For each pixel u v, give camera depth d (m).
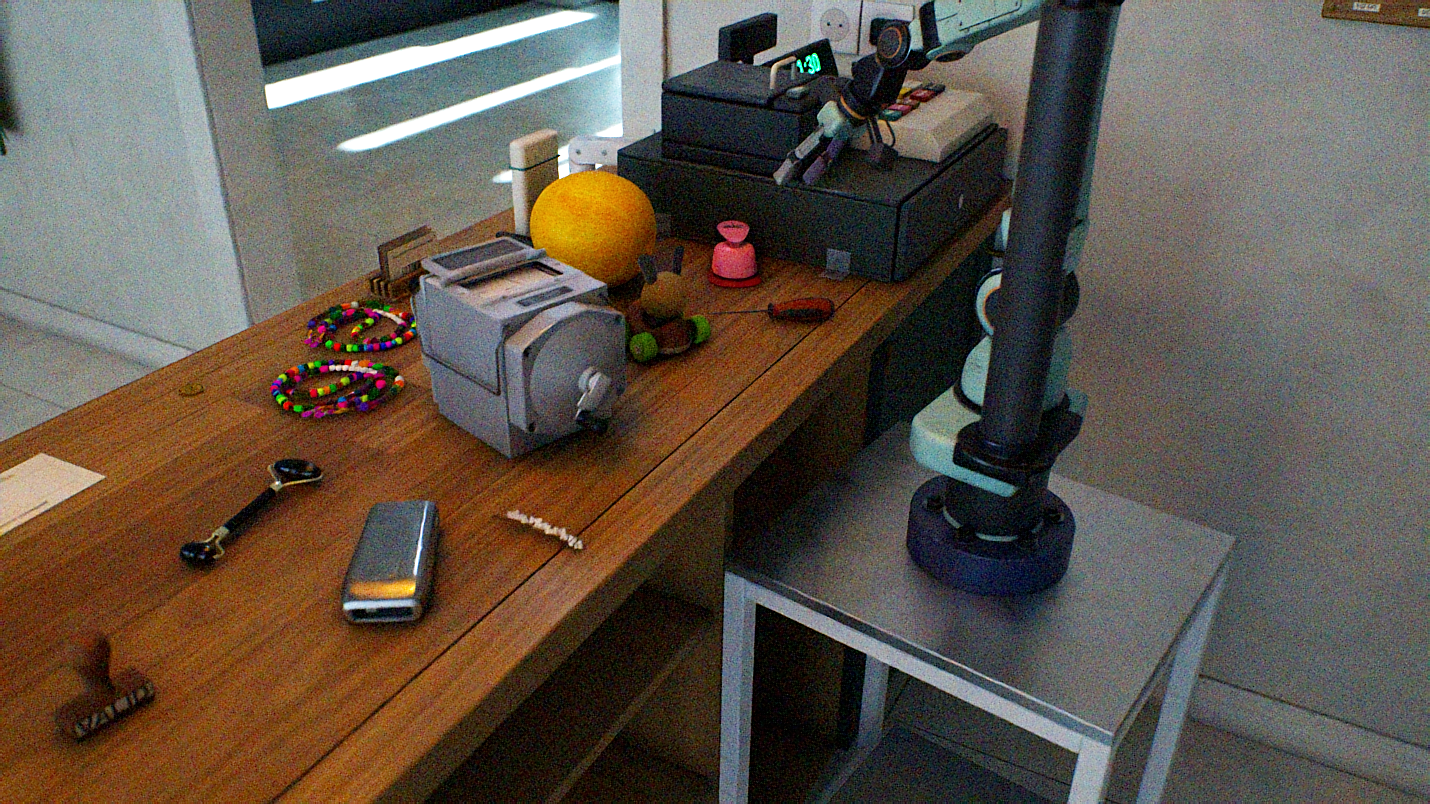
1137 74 1.682
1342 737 1.961
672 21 2.001
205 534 0.959
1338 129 1.590
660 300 1.228
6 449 1.069
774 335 1.314
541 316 1.023
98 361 3.222
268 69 6.203
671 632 1.262
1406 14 1.485
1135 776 1.971
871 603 1.160
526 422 1.032
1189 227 1.739
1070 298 1.086
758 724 1.907
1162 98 1.680
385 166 4.791
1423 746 1.908
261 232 2.855
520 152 1.397
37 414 2.960
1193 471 1.899
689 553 1.276
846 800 1.499
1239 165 1.669
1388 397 1.707
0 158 3.129
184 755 0.749
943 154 1.541
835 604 1.157
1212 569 1.221
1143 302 1.820
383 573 0.868
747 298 1.403
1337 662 1.922
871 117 1.255
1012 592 1.171
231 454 1.069
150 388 1.176
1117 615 1.151
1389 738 1.923
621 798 1.389
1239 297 1.747
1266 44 1.588
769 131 1.449
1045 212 0.928
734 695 1.300
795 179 1.461
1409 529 1.774
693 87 1.476
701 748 1.407
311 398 1.164
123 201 2.952
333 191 4.506
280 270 2.938
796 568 1.207
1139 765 1.993
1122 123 1.721
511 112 5.555
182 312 3.034
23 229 3.221
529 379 1.016
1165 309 1.808
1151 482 1.943
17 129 3.034
